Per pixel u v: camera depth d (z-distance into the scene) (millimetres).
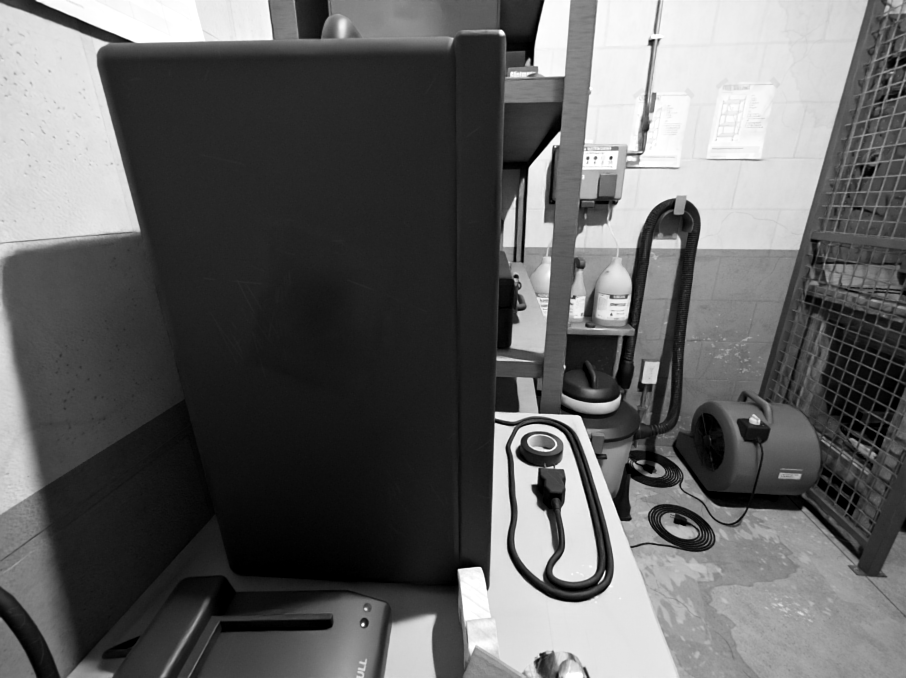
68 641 308
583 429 635
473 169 241
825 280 1753
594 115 1634
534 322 914
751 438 1533
